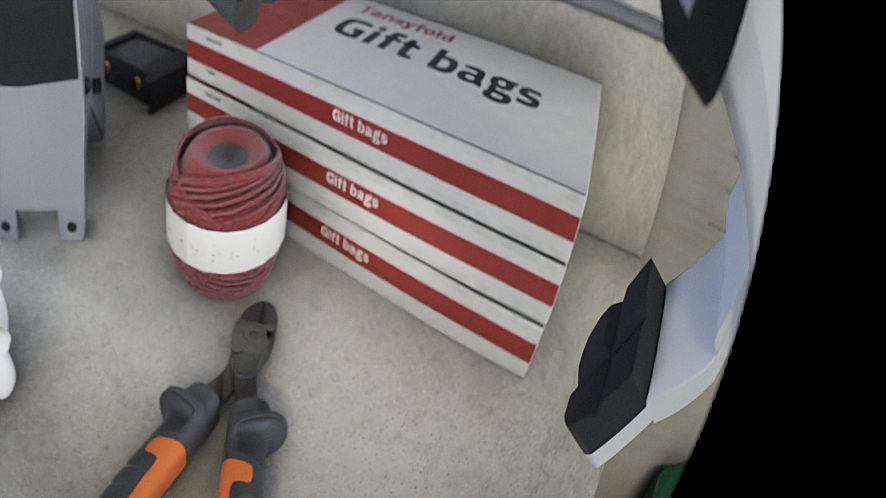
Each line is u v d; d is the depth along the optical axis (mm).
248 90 348
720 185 102
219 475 198
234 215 276
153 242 348
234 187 280
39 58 325
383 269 270
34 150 339
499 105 238
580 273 216
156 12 655
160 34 656
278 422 197
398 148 254
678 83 159
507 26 300
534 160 190
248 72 345
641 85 195
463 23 334
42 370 261
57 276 326
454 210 227
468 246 218
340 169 290
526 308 184
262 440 193
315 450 199
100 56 443
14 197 348
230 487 170
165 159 432
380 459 182
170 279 317
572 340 179
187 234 286
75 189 345
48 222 373
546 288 173
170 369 257
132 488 174
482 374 198
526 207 187
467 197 218
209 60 375
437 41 318
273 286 300
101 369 261
